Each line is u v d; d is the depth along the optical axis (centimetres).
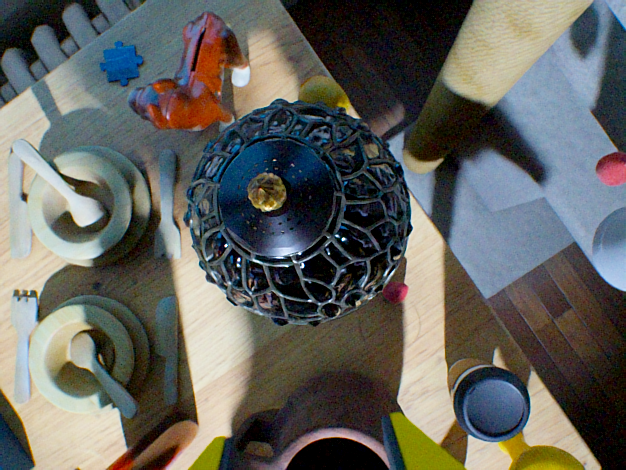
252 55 55.4
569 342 124.5
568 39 57.0
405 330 54.2
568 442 53.0
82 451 56.9
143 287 56.4
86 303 55.6
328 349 54.8
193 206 27.7
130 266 56.5
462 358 53.8
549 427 53.1
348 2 128.4
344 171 24.4
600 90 56.8
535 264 121.5
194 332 56.0
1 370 57.6
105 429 56.7
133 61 56.2
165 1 56.1
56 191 54.5
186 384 56.0
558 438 53.1
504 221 121.8
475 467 53.7
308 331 55.0
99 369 53.2
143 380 55.3
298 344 55.1
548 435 53.1
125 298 56.5
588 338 124.2
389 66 127.7
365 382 46.7
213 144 30.1
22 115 57.4
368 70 128.1
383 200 26.9
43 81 57.2
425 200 123.3
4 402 57.6
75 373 55.7
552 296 124.8
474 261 122.4
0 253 57.6
